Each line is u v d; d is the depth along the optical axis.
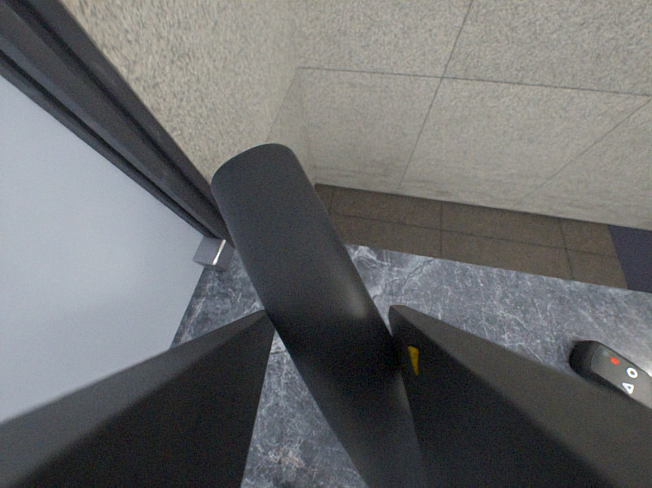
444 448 0.052
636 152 0.757
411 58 0.654
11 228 0.104
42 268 0.117
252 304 0.232
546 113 0.710
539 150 0.829
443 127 0.828
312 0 0.581
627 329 0.204
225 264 0.243
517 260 1.047
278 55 0.590
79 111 0.103
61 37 0.091
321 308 0.084
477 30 0.568
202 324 0.226
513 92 0.677
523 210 1.141
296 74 0.735
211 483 0.052
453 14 0.551
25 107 0.102
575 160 0.833
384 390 0.086
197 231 0.231
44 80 0.090
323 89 0.791
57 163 0.116
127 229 0.159
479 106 0.735
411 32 0.600
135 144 0.127
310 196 0.099
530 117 0.731
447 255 1.075
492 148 0.863
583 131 0.734
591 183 0.909
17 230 0.106
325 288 0.085
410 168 1.044
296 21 0.629
